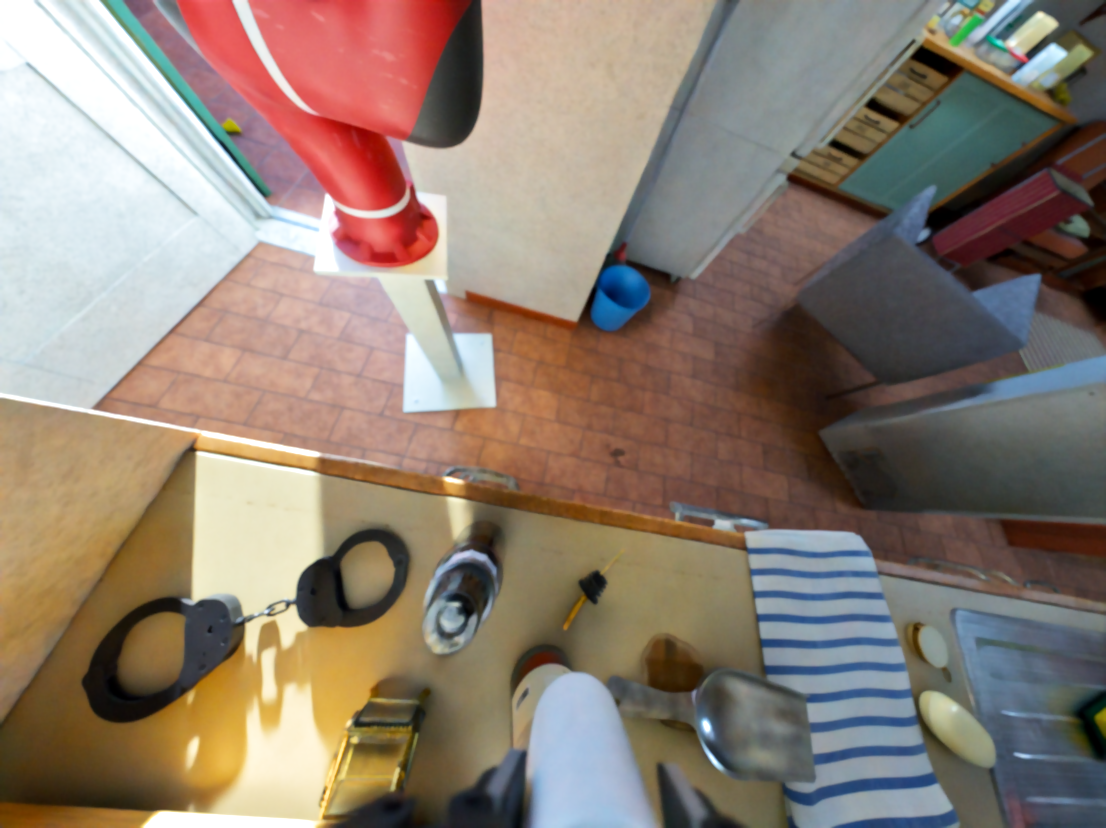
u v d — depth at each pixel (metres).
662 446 1.407
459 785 0.256
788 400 1.684
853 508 1.537
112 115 0.810
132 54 0.829
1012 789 0.361
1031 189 2.008
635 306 1.487
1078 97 2.109
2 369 0.782
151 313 1.024
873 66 0.851
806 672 0.348
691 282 1.826
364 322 1.276
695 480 1.385
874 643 0.379
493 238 1.048
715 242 1.472
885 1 0.748
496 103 0.677
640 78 0.596
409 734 0.225
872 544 1.490
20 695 0.220
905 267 1.176
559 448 1.287
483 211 0.951
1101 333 2.920
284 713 0.247
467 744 0.266
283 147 1.475
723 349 1.701
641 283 1.421
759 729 0.304
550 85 0.630
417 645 0.281
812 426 1.660
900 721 0.352
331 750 0.246
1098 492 0.913
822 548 0.405
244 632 0.258
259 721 0.242
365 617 0.270
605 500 1.257
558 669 0.261
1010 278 2.866
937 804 0.323
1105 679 0.454
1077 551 1.495
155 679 0.237
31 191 0.739
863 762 0.330
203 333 1.121
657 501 1.308
